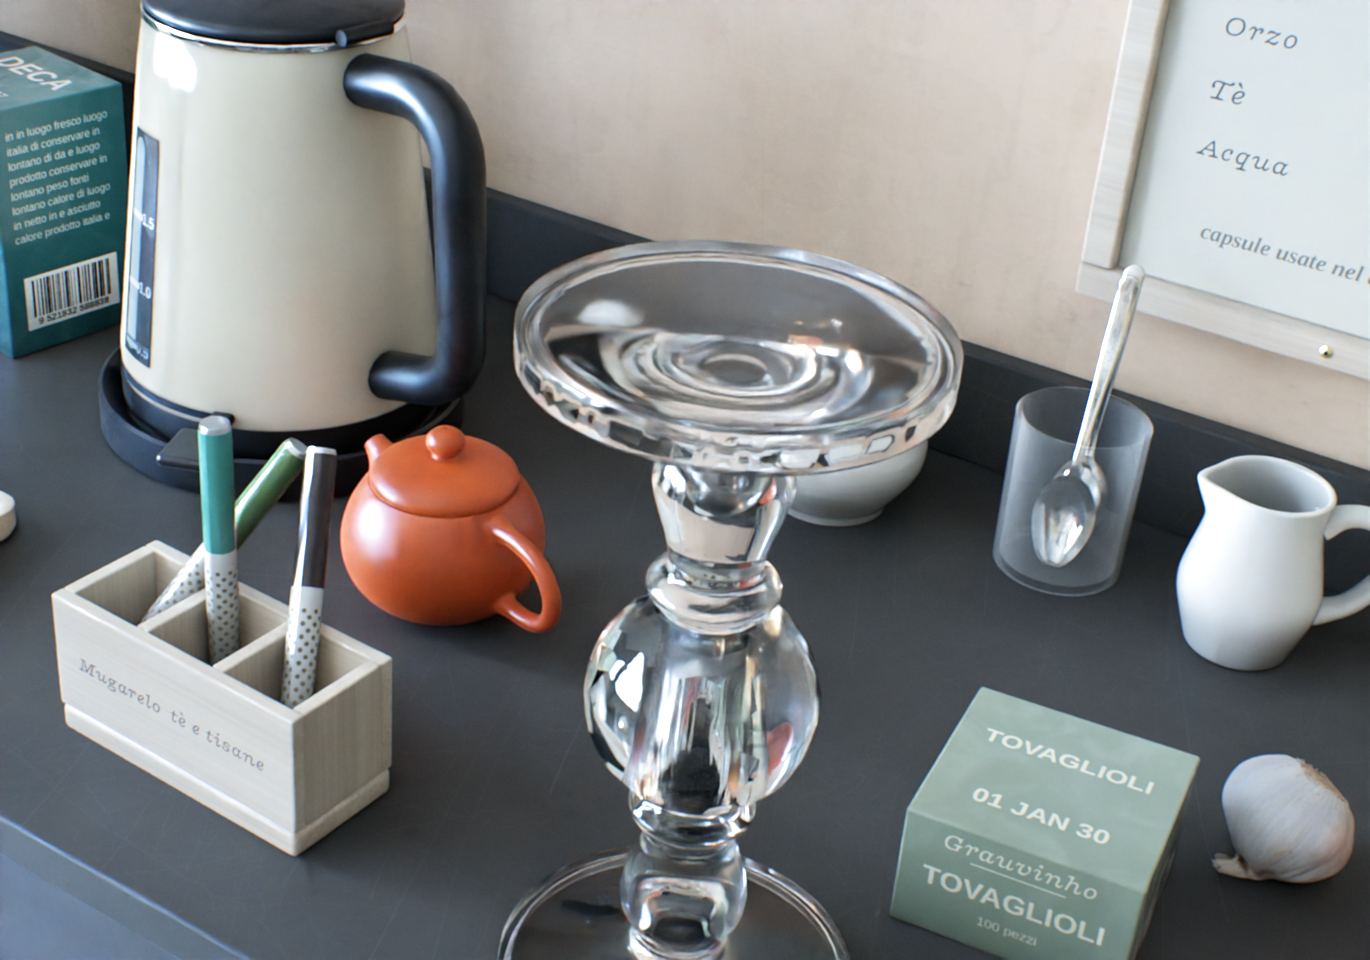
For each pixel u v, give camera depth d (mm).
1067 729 731
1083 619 890
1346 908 731
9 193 991
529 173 1118
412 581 812
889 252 1009
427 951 675
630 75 1055
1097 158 928
